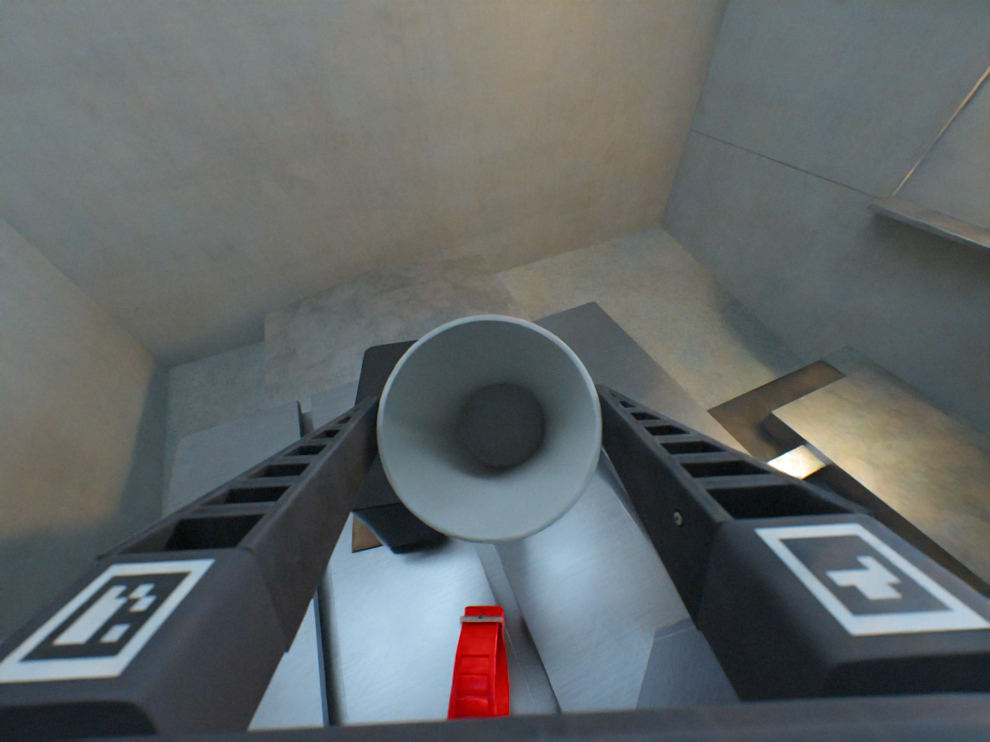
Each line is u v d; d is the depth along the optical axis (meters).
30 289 0.612
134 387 0.765
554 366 0.149
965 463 0.581
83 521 0.563
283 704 0.233
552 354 0.140
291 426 0.376
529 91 0.791
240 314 0.875
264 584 0.065
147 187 0.654
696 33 0.845
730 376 0.908
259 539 0.065
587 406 0.131
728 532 0.061
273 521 0.069
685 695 0.165
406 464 0.140
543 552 0.284
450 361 0.163
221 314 0.858
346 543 0.297
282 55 0.607
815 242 0.822
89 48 0.526
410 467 0.142
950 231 0.593
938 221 0.615
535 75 0.774
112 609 0.053
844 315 0.817
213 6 0.544
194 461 0.354
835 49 0.688
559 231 1.079
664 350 0.948
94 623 0.051
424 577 0.277
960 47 0.559
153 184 0.654
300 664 0.246
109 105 0.570
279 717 0.230
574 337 0.439
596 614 0.256
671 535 0.080
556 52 0.760
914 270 0.688
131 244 0.701
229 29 0.565
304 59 0.621
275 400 0.588
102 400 0.675
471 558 0.284
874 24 0.633
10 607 0.441
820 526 0.060
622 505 0.327
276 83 0.627
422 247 0.942
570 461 0.145
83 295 0.718
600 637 0.247
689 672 0.171
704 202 1.043
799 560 0.054
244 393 0.864
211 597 0.055
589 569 0.275
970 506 0.536
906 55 0.611
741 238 0.977
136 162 0.626
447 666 0.242
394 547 0.293
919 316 0.703
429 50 0.677
